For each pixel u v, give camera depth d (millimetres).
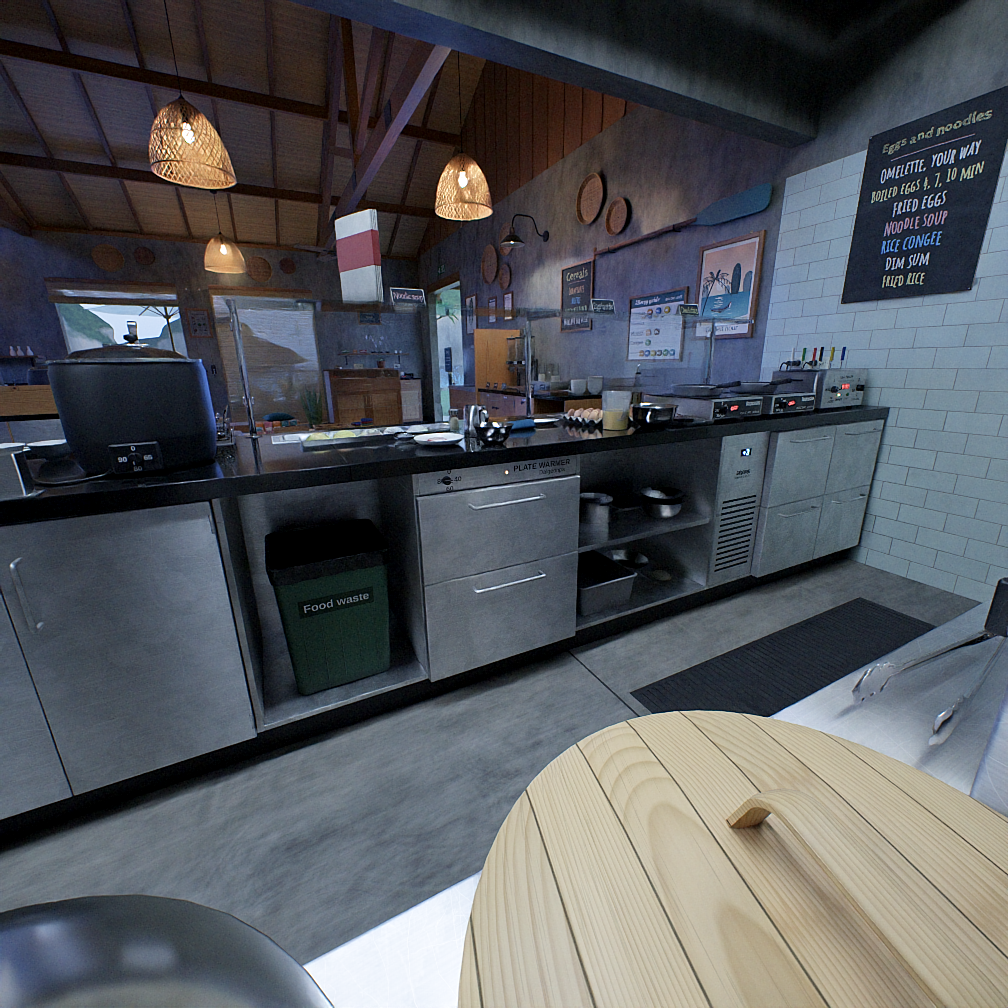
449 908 235
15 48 4487
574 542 1713
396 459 1340
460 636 1585
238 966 129
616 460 2438
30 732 1104
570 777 135
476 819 1235
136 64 4947
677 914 98
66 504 1025
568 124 4476
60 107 5194
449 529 1466
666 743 145
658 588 2173
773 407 2147
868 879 84
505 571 1604
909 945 75
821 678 1747
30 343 6758
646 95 2173
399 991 204
